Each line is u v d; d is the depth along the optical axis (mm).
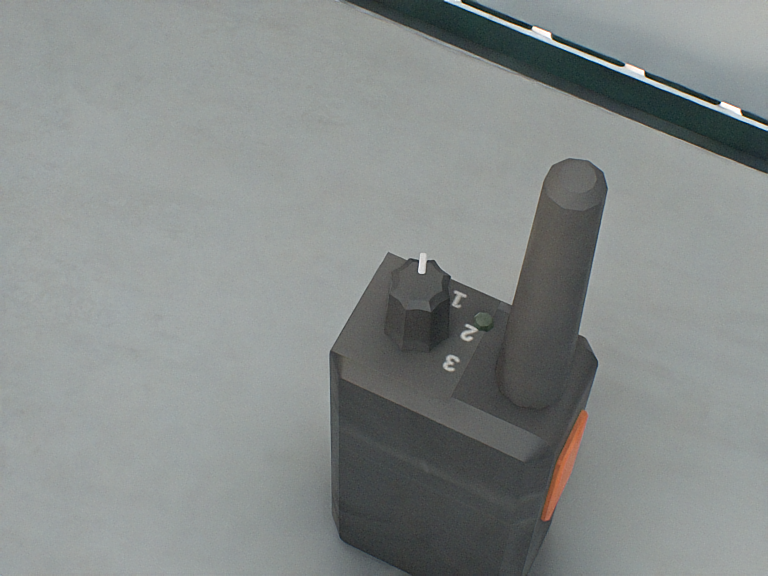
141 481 491
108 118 556
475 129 557
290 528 485
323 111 560
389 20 727
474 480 397
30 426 499
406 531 446
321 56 571
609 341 518
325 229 536
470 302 389
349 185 545
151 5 580
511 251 534
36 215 536
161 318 518
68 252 530
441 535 437
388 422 392
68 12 578
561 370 363
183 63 568
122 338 515
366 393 385
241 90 563
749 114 647
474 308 388
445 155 552
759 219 542
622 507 490
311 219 538
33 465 493
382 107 561
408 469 410
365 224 538
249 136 554
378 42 575
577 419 397
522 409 376
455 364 381
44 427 499
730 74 624
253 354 513
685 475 496
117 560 479
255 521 485
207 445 497
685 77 637
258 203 541
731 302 526
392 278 369
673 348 517
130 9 579
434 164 550
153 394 505
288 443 498
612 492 493
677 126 702
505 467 382
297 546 482
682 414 506
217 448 497
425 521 434
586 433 502
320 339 516
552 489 405
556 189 306
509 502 397
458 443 383
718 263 533
